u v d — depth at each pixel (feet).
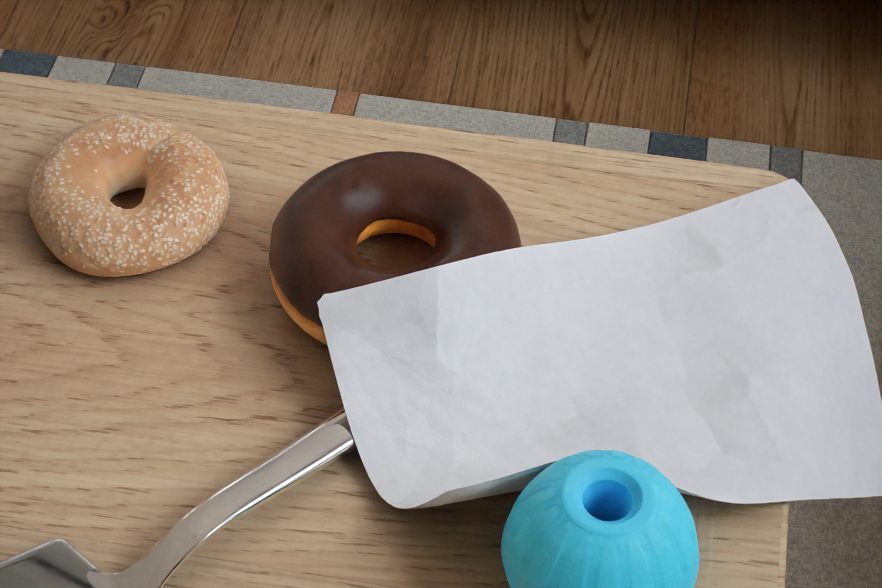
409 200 2.468
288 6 5.018
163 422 2.337
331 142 2.685
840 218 4.484
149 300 2.475
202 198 2.500
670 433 2.328
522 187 2.629
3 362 2.399
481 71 4.851
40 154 2.660
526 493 2.057
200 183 2.510
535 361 2.390
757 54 4.915
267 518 2.241
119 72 4.799
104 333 2.435
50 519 2.235
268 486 2.212
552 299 2.432
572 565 1.973
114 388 2.373
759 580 2.192
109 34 4.930
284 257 2.390
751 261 2.527
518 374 2.374
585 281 2.473
